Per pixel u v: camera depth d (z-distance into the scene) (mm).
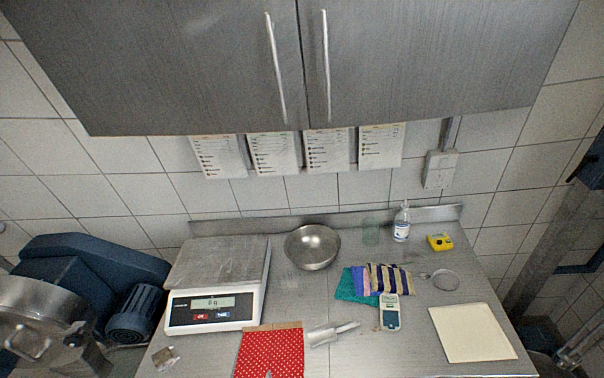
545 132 1071
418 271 1123
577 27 883
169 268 1258
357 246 1230
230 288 1010
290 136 1010
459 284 1059
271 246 1259
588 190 1073
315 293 1081
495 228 1360
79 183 1155
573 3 596
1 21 850
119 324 1090
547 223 1351
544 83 968
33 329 942
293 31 596
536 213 1310
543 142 1095
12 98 967
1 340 972
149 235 1329
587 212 1129
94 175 1132
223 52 617
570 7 600
